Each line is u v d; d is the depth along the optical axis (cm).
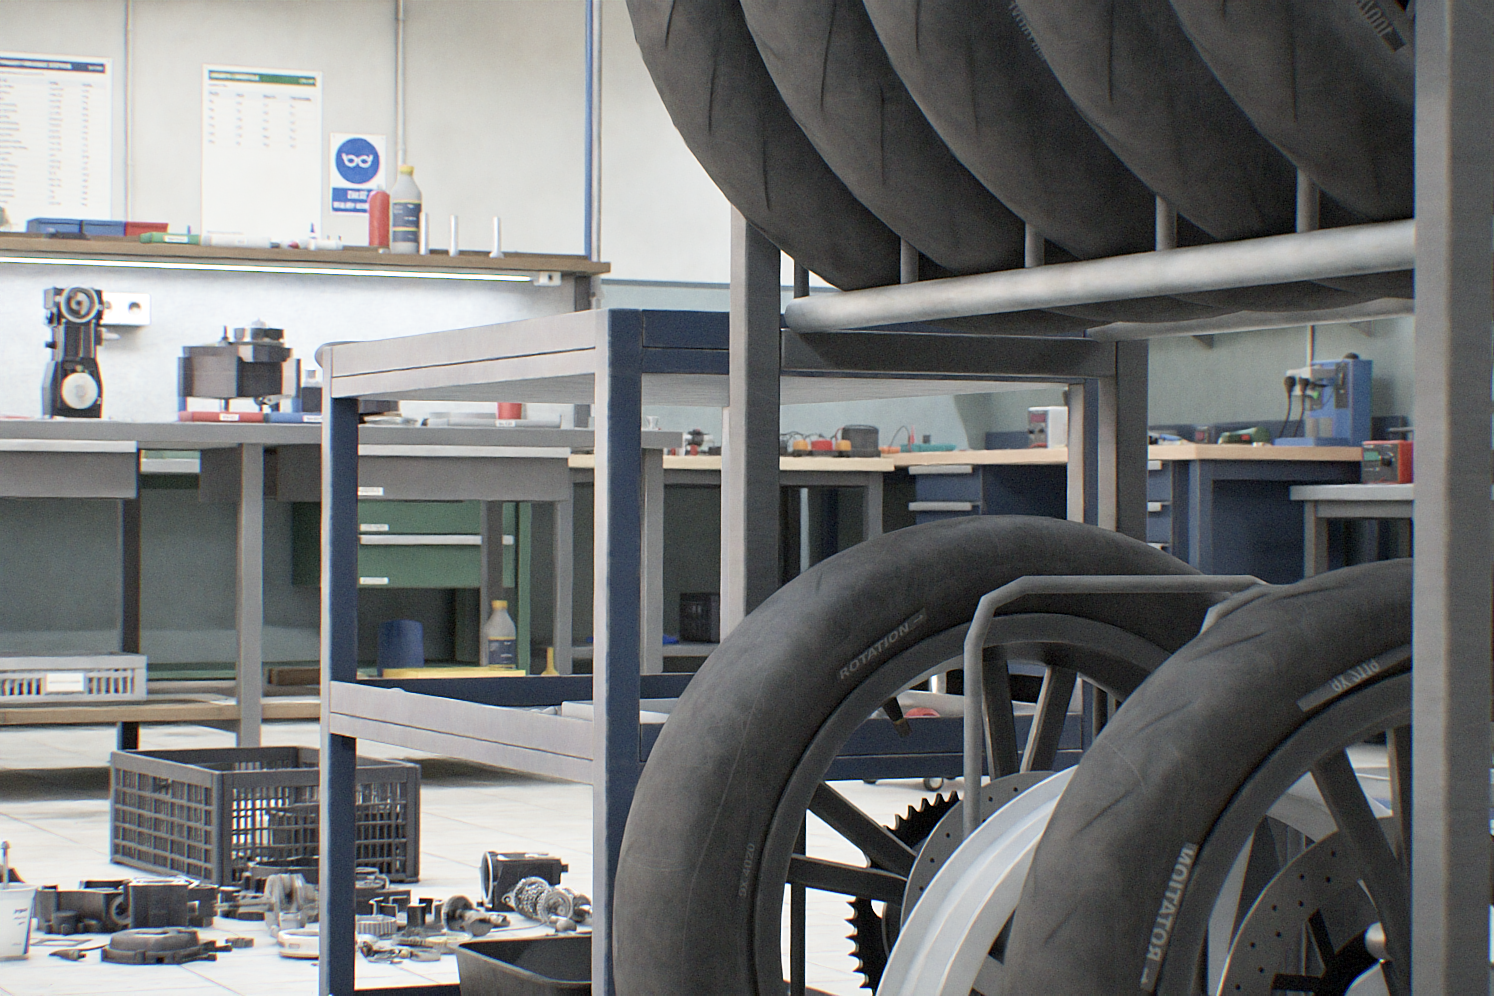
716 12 228.4
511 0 1171.8
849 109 215.9
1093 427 274.0
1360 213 182.9
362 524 1074.7
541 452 826.9
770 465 247.3
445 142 1161.2
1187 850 185.0
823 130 219.6
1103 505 261.6
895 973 217.3
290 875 546.0
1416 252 171.8
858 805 789.1
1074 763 273.2
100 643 1109.1
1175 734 186.0
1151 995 184.9
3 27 1096.3
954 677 1245.6
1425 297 171.1
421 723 294.5
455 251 875.4
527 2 1174.4
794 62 217.5
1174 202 194.7
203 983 486.7
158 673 1049.4
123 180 1113.0
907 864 241.8
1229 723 186.5
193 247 839.8
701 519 1202.0
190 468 1048.9
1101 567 243.4
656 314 257.6
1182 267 197.9
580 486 1172.5
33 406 838.4
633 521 256.6
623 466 256.2
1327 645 189.7
